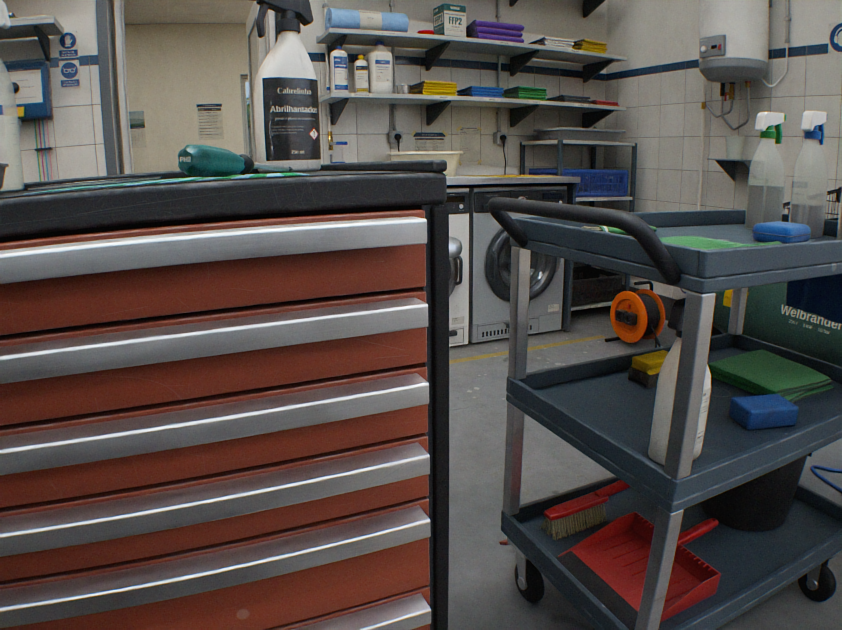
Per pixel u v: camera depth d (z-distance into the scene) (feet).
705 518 4.008
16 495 1.461
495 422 7.231
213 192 1.520
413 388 1.772
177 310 1.533
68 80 8.325
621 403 3.589
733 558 3.538
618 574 3.477
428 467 1.868
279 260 1.612
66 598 1.495
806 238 3.276
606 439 2.900
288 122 2.582
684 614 3.097
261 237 1.481
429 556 2.160
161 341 1.442
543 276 10.392
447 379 1.968
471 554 4.741
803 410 3.348
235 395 1.667
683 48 10.144
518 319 3.606
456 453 6.475
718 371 3.880
